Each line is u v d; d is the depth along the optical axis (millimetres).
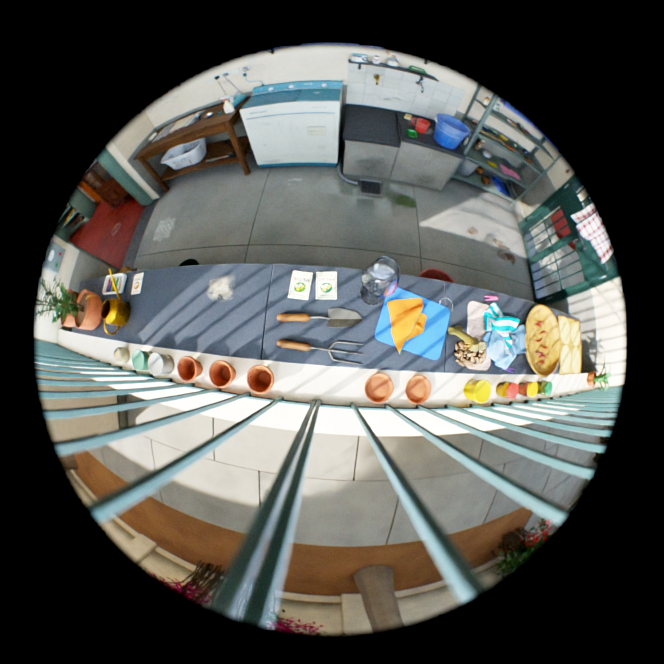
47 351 397
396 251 1797
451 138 1144
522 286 1785
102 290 841
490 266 1798
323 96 1049
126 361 784
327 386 802
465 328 824
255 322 823
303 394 799
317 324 823
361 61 669
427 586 1497
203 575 1334
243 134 1724
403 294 832
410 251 1798
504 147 1082
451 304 833
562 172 746
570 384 797
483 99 718
